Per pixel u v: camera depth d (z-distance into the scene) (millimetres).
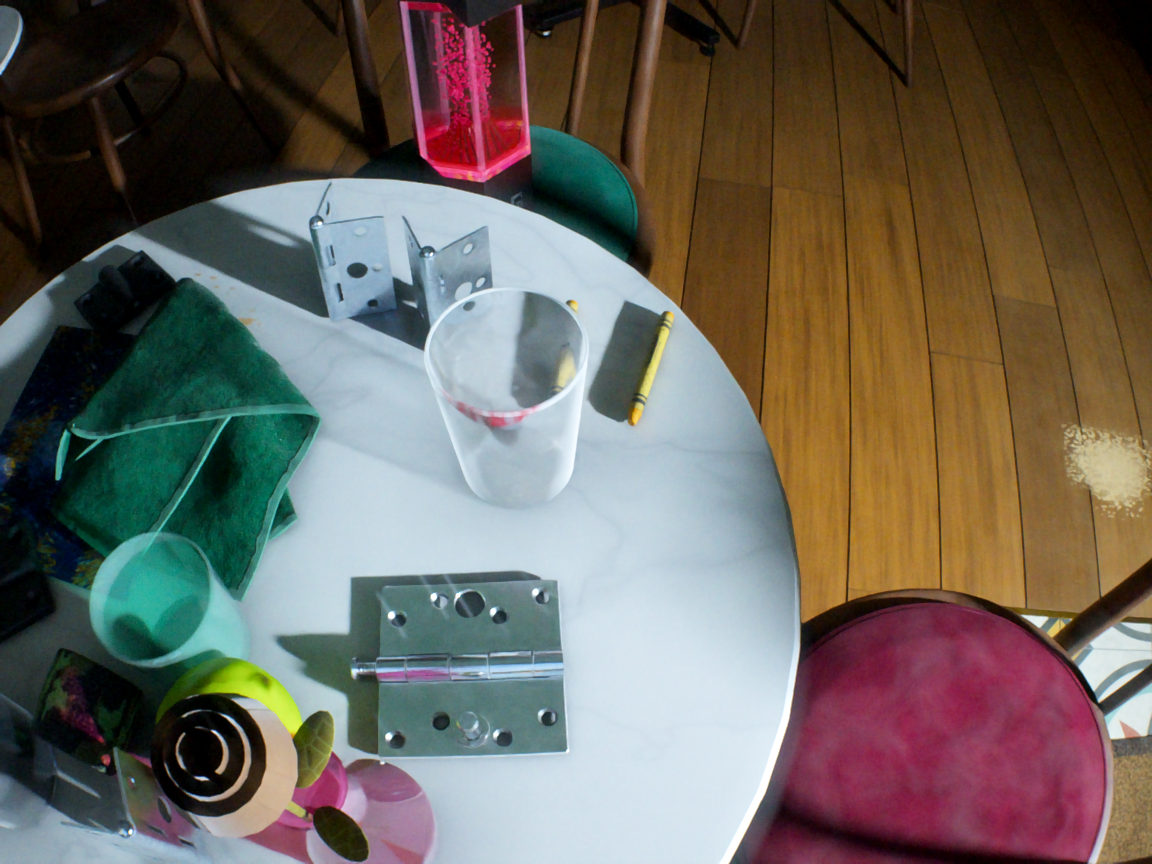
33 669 403
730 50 1980
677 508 461
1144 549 1226
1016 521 1268
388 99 1874
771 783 621
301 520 458
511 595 429
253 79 1956
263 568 442
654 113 1827
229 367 485
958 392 1408
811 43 2013
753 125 1806
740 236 1612
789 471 1327
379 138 1075
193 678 343
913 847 581
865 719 643
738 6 2111
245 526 445
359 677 408
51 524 452
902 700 650
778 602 430
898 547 1251
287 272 560
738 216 1643
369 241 491
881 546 1252
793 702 659
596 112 1829
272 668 411
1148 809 965
